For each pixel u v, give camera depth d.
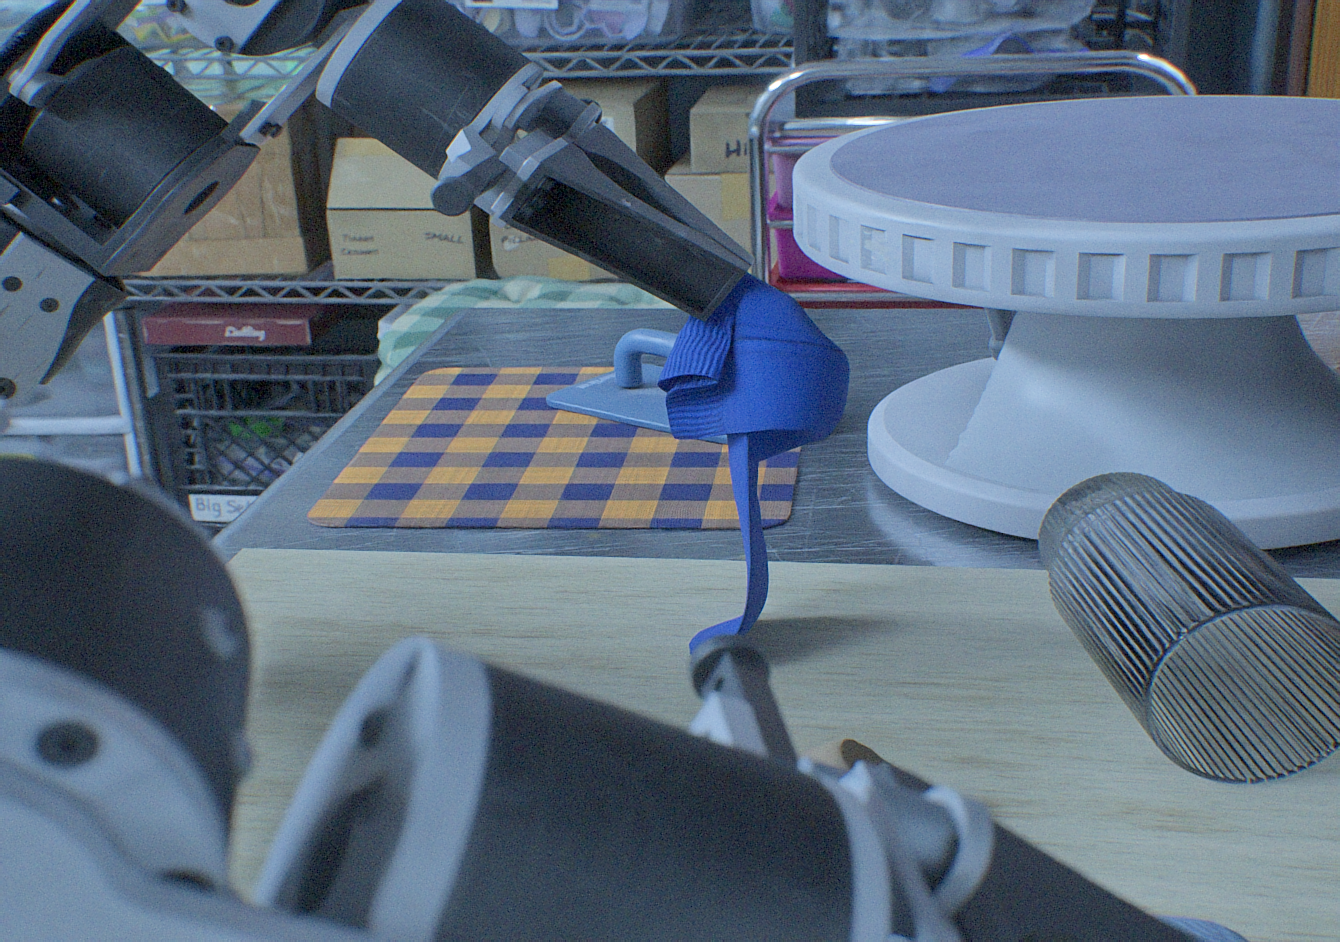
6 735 0.172
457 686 0.207
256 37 0.660
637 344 1.022
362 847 0.204
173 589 0.203
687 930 0.201
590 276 2.278
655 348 1.014
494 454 0.964
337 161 2.322
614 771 0.207
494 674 0.214
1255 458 0.819
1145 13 2.056
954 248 0.754
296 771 0.658
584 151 0.676
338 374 2.416
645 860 0.202
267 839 0.617
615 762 0.209
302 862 0.225
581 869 0.198
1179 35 1.669
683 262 0.676
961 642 0.732
